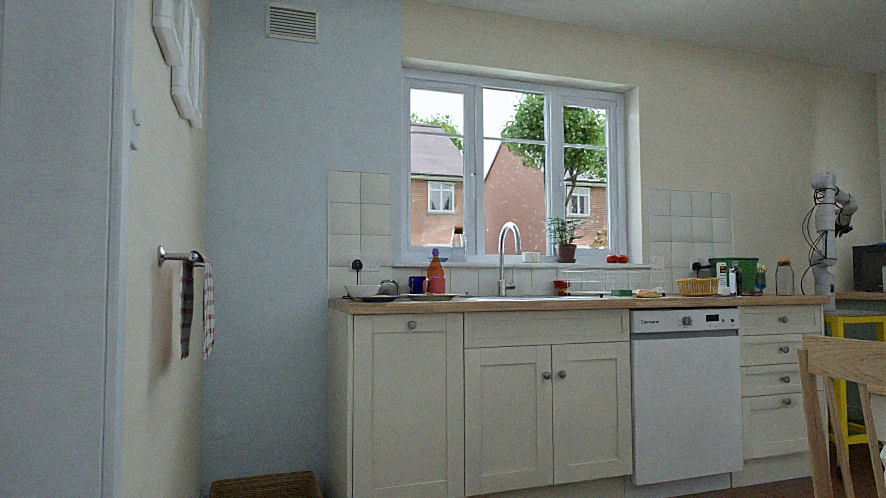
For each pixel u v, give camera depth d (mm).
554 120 3244
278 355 2571
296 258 2619
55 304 730
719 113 3467
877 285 3458
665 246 3278
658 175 3297
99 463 737
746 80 3550
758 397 2728
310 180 2658
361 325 2135
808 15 3066
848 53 3585
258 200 2579
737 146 3499
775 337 2782
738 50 3531
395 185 2788
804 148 3678
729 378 2656
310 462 2591
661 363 2539
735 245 3452
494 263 2901
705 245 3371
